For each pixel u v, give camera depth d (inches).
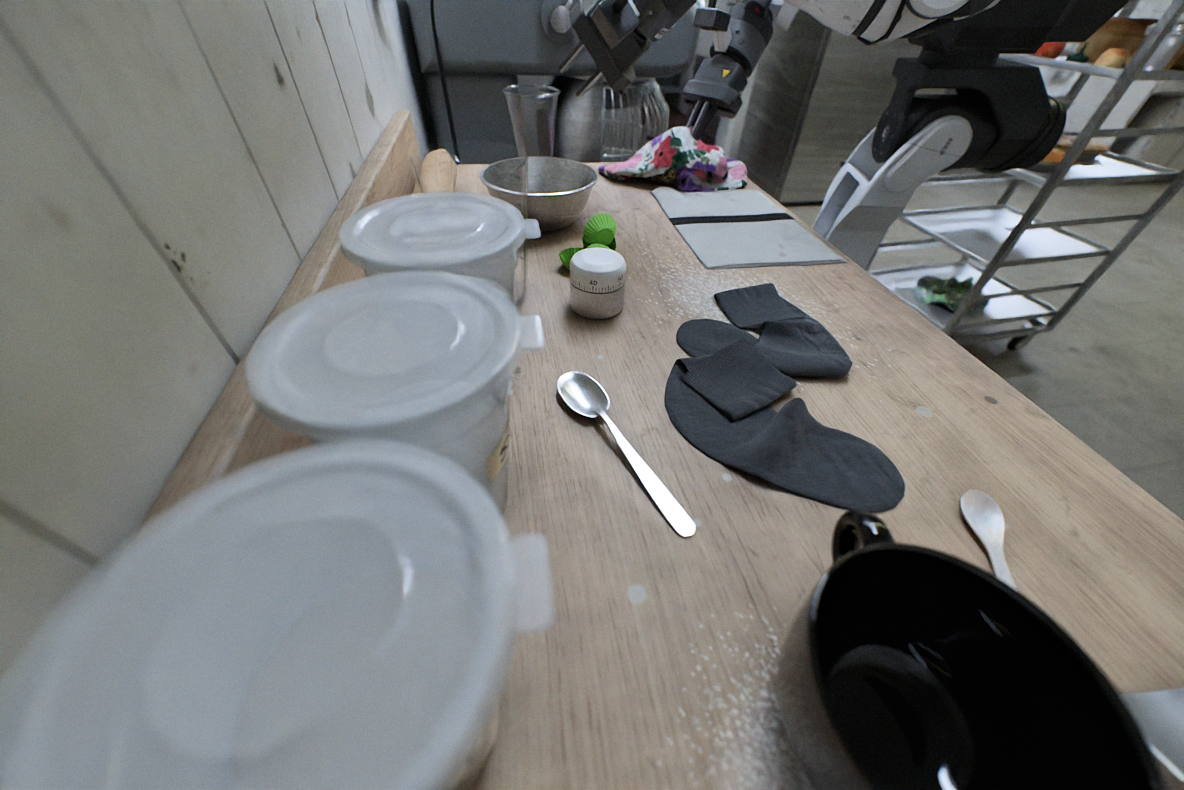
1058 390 71.16
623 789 8.12
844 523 10.07
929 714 8.82
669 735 8.73
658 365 17.10
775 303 20.46
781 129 118.59
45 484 6.50
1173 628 10.66
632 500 12.62
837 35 98.31
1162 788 5.89
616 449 13.97
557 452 13.78
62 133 7.31
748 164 136.50
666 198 29.40
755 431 14.57
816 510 12.64
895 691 9.13
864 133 114.73
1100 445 62.64
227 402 9.94
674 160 29.82
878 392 16.50
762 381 16.14
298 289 13.47
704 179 31.59
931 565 8.37
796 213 122.37
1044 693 7.48
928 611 8.89
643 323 19.15
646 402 15.58
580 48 25.03
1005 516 12.77
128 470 7.84
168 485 8.33
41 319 6.69
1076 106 150.06
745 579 11.08
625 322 19.15
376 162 22.41
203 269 10.27
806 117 109.09
